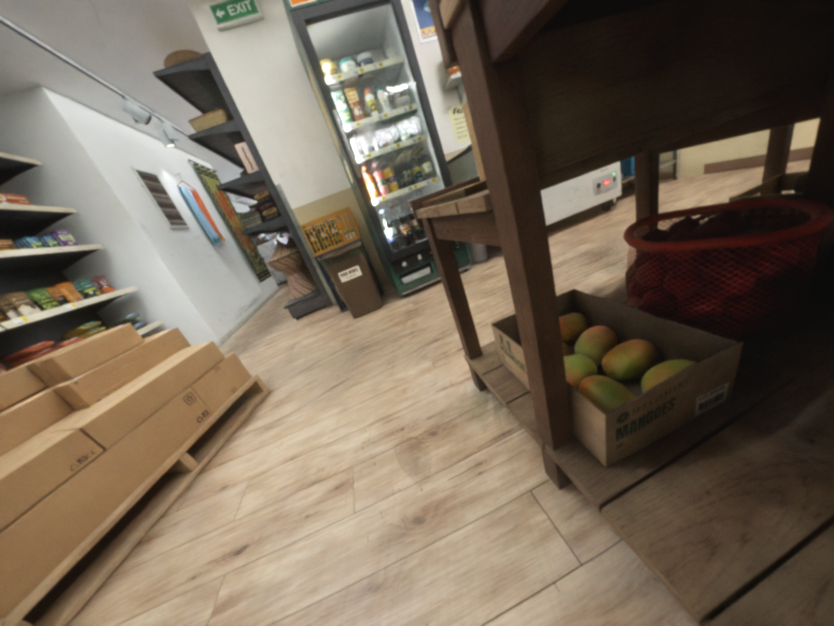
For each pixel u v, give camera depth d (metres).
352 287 1.787
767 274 0.440
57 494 0.618
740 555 0.269
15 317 1.452
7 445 0.722
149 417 0.847
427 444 0.715
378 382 1.069
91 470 0.685
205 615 0.499
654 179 0.749
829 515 0.268
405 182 1.799
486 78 0.241
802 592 0.233
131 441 0.782
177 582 0.578
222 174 4.730
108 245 2.107
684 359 0.446
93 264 2.118
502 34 0.211
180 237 2.633
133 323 2.169
